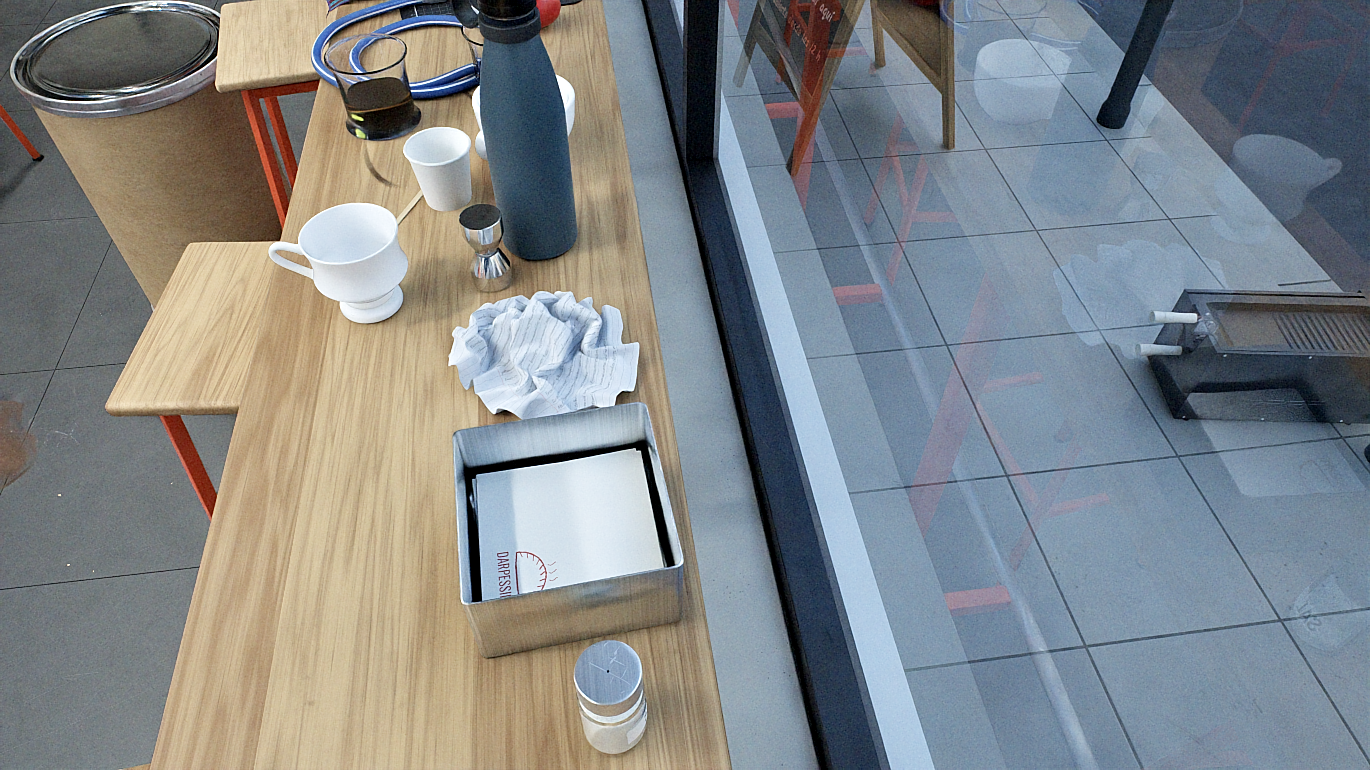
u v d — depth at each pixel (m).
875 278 2.385
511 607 0.539
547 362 0.736
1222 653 1.693
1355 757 1.567
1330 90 3.245
